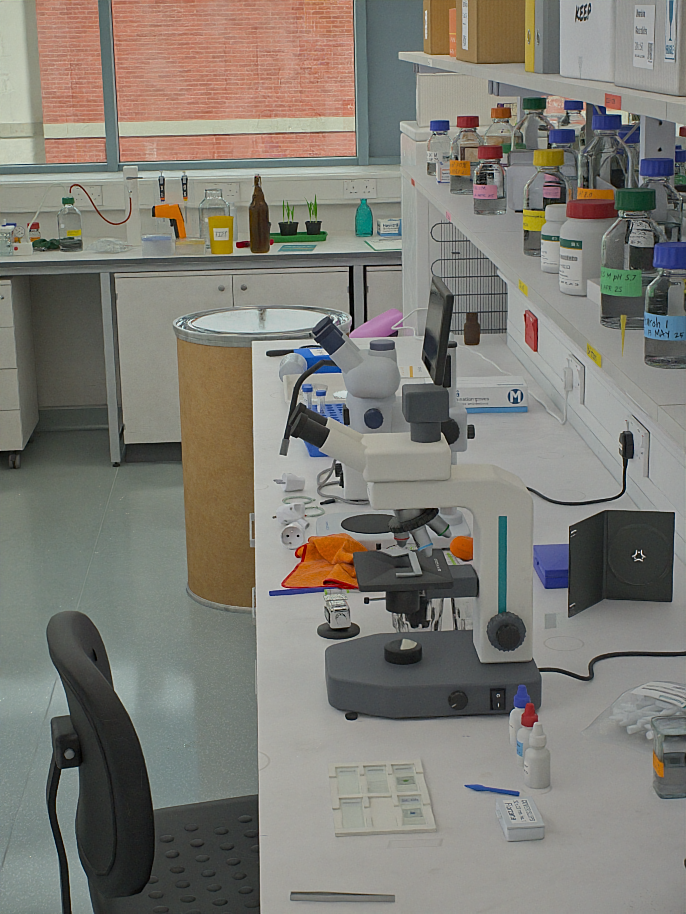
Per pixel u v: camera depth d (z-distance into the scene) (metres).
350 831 1.947
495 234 3.160
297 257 6.874
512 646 2.269
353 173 7.533
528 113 4.608
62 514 6.411
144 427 7.051
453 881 1.839
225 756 4.262
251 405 5.118
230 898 2.376
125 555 5.898
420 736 2.213
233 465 5.182
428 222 5.014
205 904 2.359
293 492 3.376
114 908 2.344
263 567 2.914
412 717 2.274
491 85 3.152
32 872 3.696
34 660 4.935
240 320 5.332
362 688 2.265
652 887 1.818
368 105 7.883
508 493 2.254
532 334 4.333
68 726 2.329
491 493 2.253
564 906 1.782
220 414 5.156
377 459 2.221
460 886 1.828
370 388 2.906
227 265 6.895
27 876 3.679
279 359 4.716
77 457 7.257
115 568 5.759
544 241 2.660
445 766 2.123
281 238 7.216
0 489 6.777
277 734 2.228
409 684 2.254
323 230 7.602
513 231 3.201
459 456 3.628
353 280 6.972
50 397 7.703
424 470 2.228
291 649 2.530
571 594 2.636
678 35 1.746
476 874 1.853
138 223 7.205
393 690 2.248
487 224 3.316
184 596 5.462
